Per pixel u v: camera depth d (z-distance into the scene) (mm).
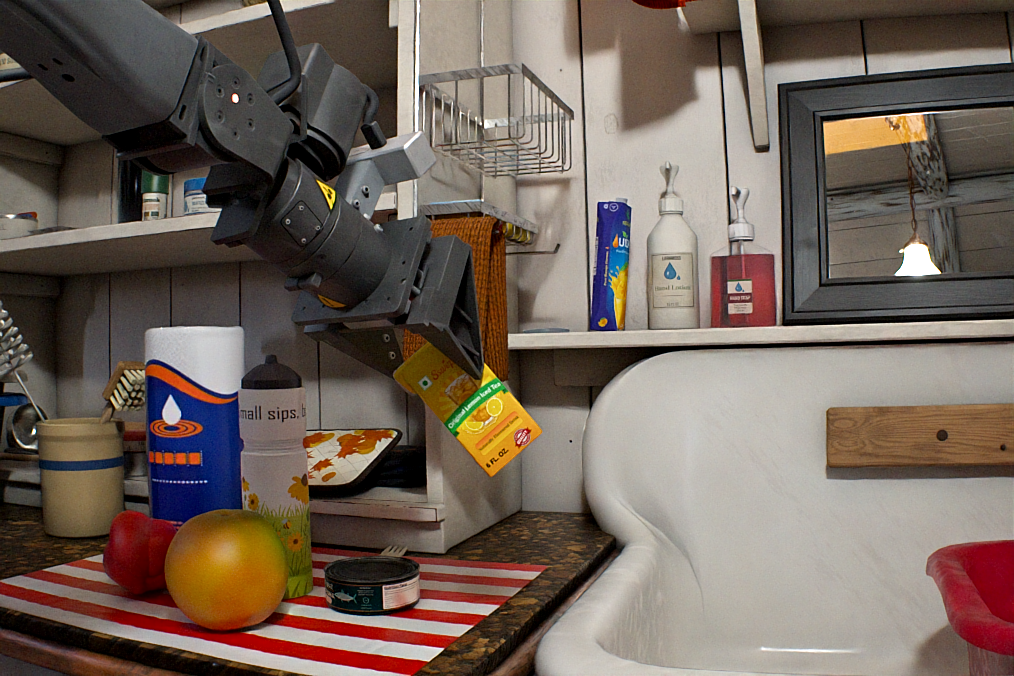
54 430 950
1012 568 720
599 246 1051
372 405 1248
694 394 995
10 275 1368
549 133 1186
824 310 965
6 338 964
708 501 966
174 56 399
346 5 937
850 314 948
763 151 1085
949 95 961
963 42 997
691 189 1116
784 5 1003
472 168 1005
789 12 1025
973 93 948
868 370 931
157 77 389
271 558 646
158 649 596
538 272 1185
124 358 1420
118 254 1183
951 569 630
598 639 622
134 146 440
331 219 512
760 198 1085
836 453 906
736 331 964
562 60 1182
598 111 1162
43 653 625
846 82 1018
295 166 501
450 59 986
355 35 1034
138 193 1114
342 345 618
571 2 1180
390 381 1239
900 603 885
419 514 911
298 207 492
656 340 995
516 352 1174
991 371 883
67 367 1470
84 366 1455
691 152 1117
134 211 1113
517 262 1196
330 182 602
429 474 935
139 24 377
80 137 1433
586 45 1171
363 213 564
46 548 896
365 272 539
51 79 375
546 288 1180
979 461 852
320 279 525
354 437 1083
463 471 985
